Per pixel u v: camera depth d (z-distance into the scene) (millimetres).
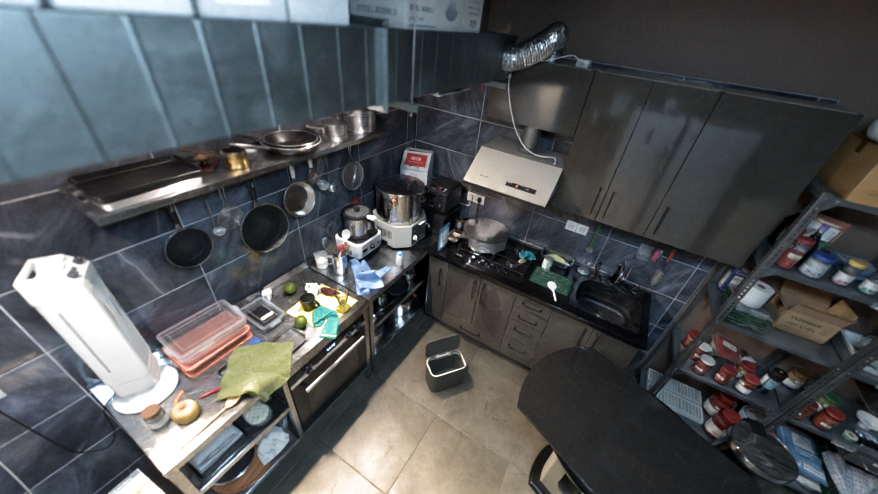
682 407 2561
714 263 2207
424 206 2834
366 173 2563
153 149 621
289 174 1958
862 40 1486
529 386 1900
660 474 1585
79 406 1464
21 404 1289
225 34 652
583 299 2657
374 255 2559
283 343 1819
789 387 2164
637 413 1831
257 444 1971
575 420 1762
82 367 1419
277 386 1646
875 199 1378
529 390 1879
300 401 1925
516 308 2521
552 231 2708
